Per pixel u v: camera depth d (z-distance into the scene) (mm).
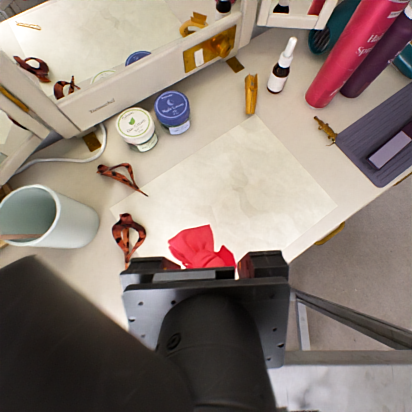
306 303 816
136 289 121
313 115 410
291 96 421
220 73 434
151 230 353
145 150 380
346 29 295
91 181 374
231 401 72
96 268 338
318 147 393
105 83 310
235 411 70
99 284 332
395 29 302
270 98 419
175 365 86
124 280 137
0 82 240
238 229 354
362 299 1036
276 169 382
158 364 53
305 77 433
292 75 434
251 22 368
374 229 1122
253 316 127
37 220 315
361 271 1069
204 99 418
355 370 297
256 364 91
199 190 371
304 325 881
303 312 893
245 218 359
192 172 379
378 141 395
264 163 384
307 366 298
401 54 408
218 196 368
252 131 400
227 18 341
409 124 387
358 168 383
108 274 336
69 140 394
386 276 1064
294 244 349
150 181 375
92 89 307
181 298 122
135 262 155
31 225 304
